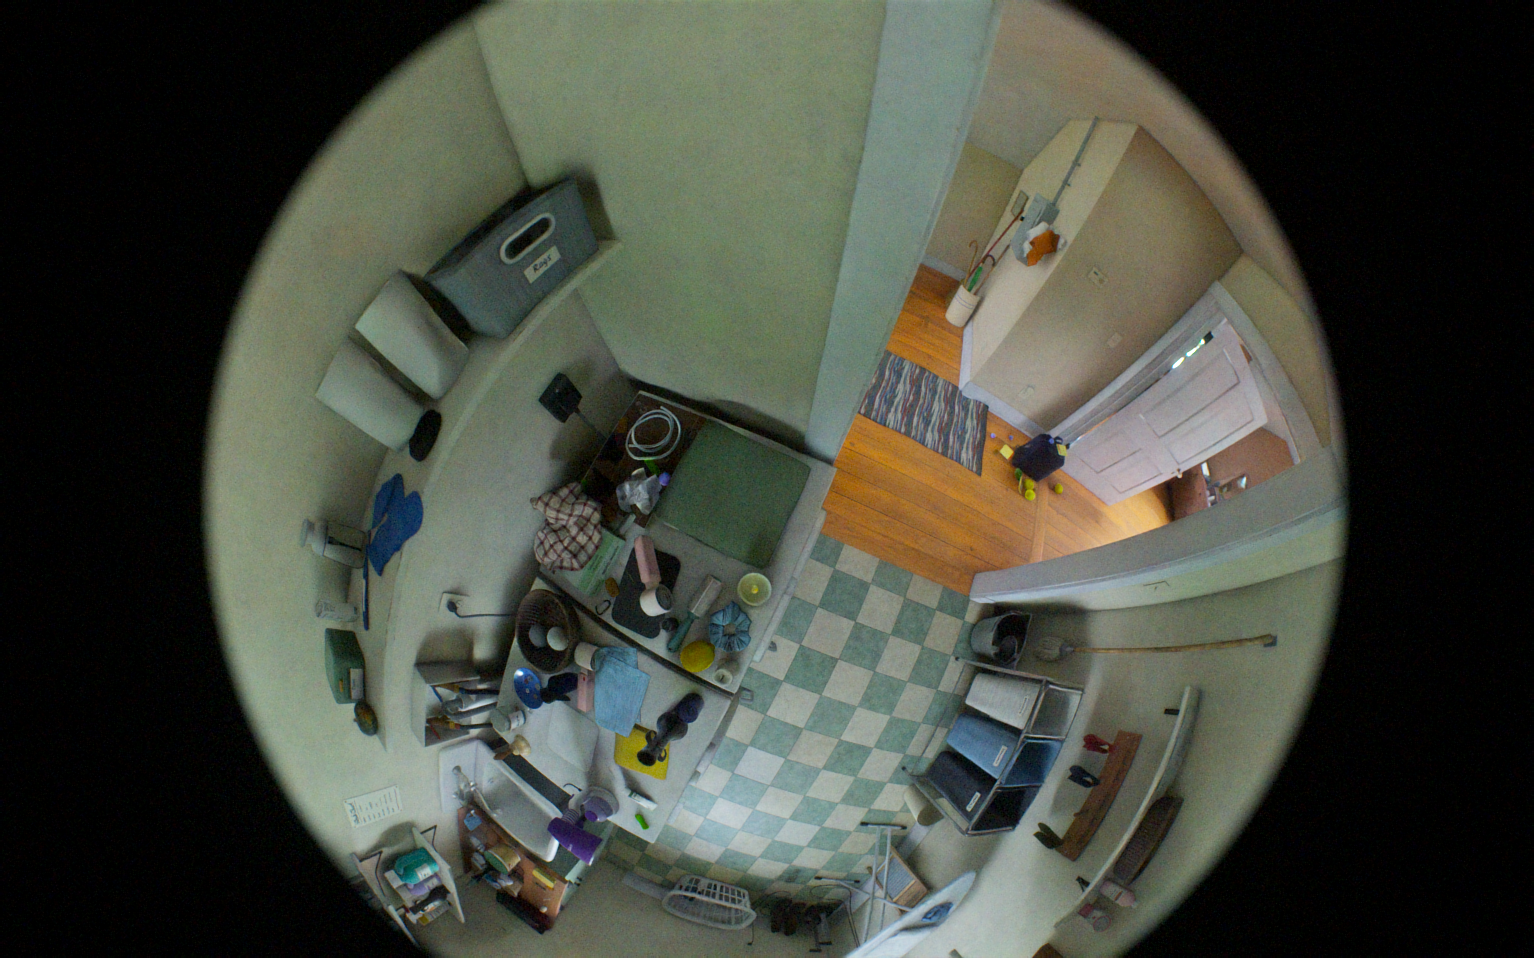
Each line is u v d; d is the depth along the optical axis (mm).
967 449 1967
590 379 868
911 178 200
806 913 792
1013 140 761
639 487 816
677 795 597
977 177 1430
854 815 1218
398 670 300
